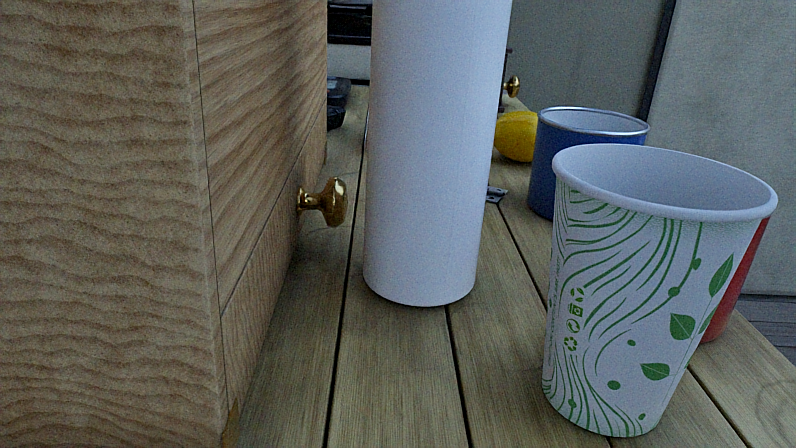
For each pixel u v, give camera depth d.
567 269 0.218
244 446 0.220
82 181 0.160
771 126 1.583
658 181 0.249
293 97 0.326
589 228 0.202
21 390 0.191
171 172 0.159
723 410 0.256
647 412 0.229
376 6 0.270
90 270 0.172
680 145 1.598
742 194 0.220
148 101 0.151
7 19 0.142
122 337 0.182
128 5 0.141
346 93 0.763
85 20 0.142
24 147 0.155
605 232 0.197
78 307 0.177
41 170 0.158
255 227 0.238
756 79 1.523
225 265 0.193
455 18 0.252
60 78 0.148
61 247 0.168
